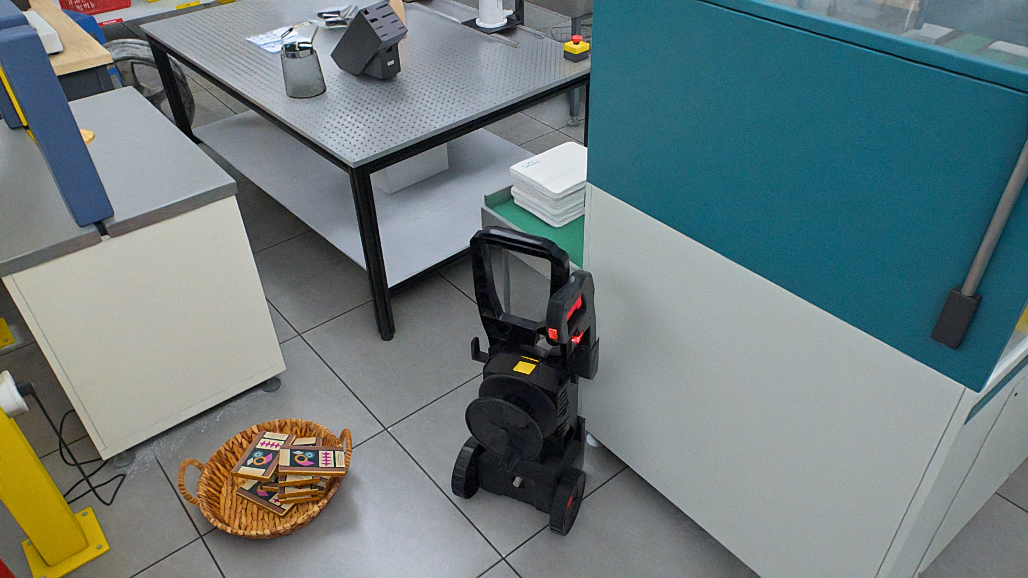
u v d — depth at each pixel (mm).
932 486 1368
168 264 2093
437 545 2091
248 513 2181
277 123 2619
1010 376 1320
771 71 1271
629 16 1465
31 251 1847
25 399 2580
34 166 2181
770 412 1612
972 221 1115
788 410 1568
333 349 2730
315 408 2506
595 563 2036
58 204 2014
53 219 1956
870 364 1360
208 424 2466
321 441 2228
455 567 2038
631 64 1512
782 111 1286
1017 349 1300
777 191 1361
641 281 1769
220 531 2149
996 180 1066
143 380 2214
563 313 1546
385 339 2752
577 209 2323
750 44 1281
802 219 1344
